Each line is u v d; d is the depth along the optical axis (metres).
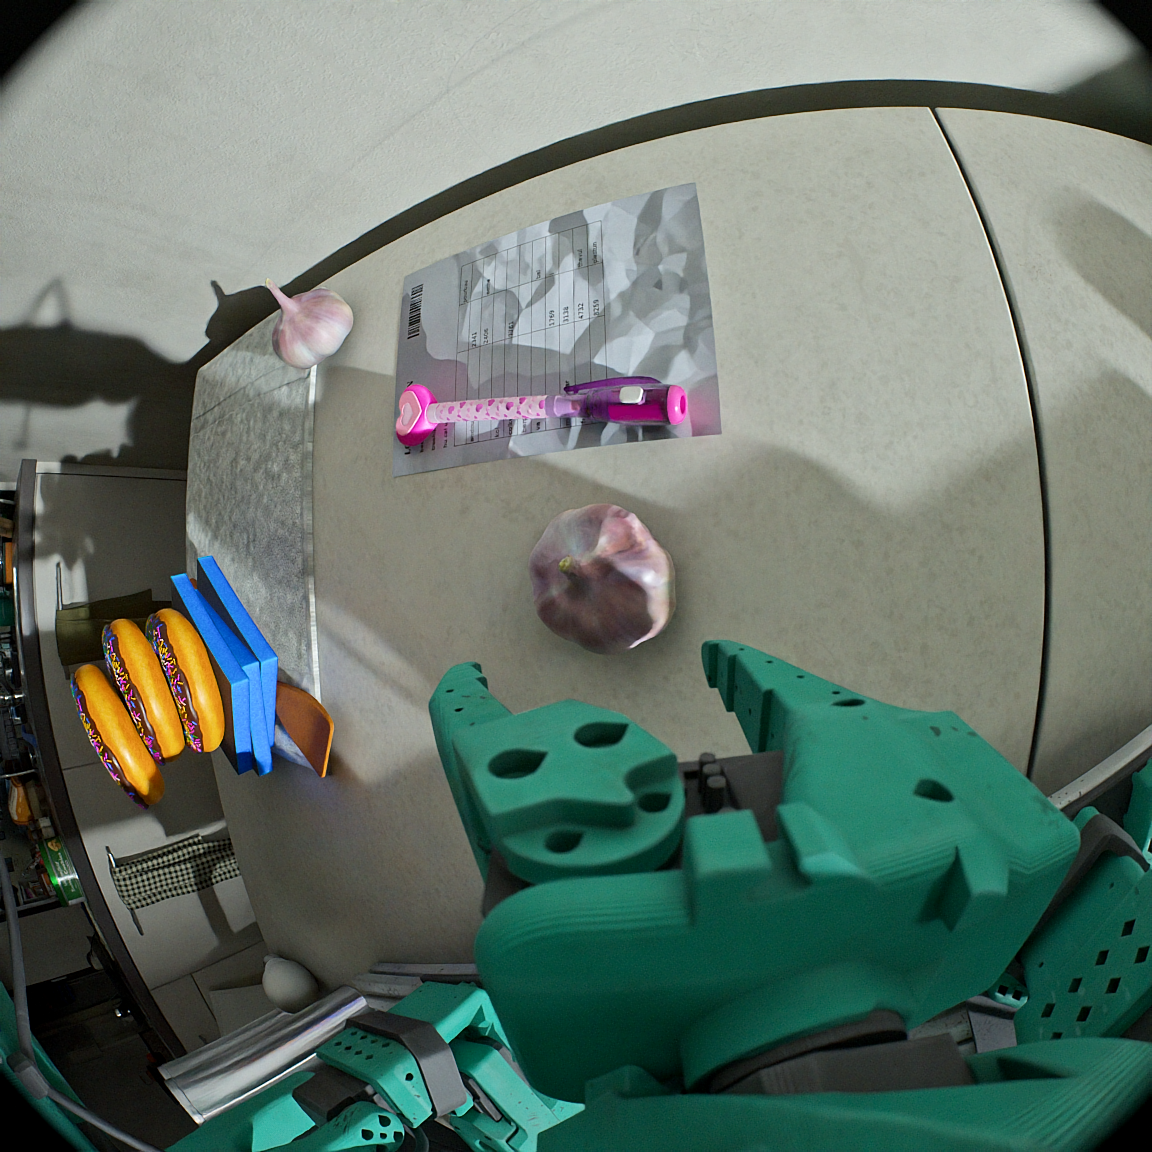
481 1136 0.144
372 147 0.224
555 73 0.184
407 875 0.296
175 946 0.782
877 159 0.160
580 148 0.250
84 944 0.945
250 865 0.414
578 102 0.208
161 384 0.500
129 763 0.220
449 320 0.262
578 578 0.171
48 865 0.584
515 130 0.229
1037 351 0.141
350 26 0.128
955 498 0.163
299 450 0.319
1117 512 0.129
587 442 0.228
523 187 0.240
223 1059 0.216
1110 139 0.092
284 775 0.356
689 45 0.161
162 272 0.283
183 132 0.155
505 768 0.055
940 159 0.146
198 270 0.301
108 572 0.805
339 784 0.321
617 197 0.216
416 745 0.283
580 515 0.194
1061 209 0.122
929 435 0.166
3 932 0.628
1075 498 0.139
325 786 0.329
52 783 0.610
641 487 0.218
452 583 0.265
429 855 0.285
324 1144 0.084
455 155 0.246
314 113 0.182
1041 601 0.148
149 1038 1.278
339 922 0.344
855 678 0.182
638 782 0.051
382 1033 0.148
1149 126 0.076
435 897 0.286
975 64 0.118
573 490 0.232
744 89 0.190
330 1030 0.295
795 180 0.178
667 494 0.213
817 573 0.188
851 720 0.054
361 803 0.311
